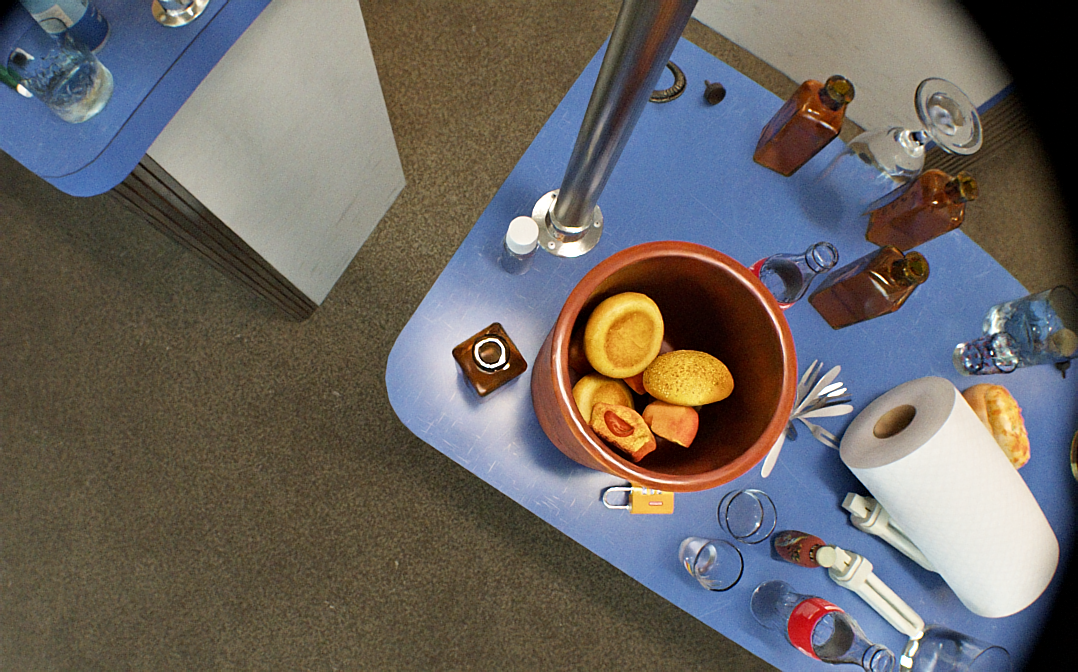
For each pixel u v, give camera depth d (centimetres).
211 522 141.4
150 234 150.1
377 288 149.7
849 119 159.7
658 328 45.1
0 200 150.6
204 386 145.5
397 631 139.4
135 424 143.9
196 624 138.2
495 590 141.2
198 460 143.2
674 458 45.8
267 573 140.3
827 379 53.7
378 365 147.3
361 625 139.3
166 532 140.8
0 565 138.0
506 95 157.3
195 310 147.9
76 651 136.1
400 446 144.9
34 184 151.3
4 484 140.8
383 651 138.7
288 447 144.2
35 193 151.0
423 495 143.6
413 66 157.8
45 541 139.4
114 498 141.4
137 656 136.6
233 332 147.4
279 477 143.2
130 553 139.8
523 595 141.2
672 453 48.1
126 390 144.9
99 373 145.2
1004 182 159.5
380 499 143.2
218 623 138.4
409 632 139.4
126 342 146.4
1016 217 158.1
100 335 146.4
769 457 54.4
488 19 160.3
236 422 144.6
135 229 150.2
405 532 142.4
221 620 138.5
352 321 148.5
